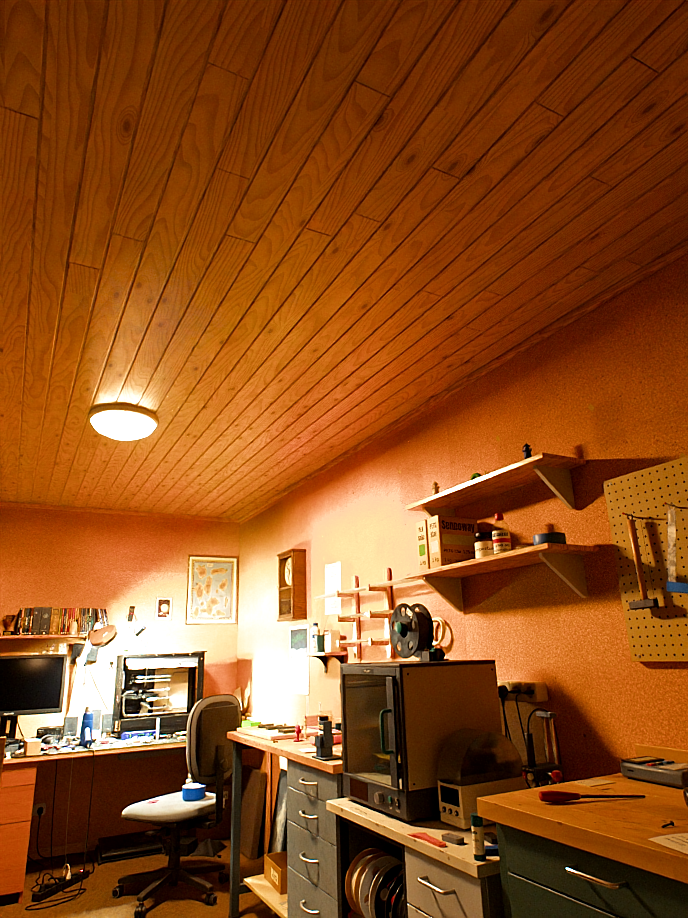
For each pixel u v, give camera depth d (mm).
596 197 1647
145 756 4370
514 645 2303
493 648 2401
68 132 1392
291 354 2456
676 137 1466
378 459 3364
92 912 3184
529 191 1625
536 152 1491
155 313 2134
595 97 1346
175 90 1297
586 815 1323
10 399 2793
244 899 3292
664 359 1881
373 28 1181
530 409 2369
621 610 1915
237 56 1228
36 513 4656
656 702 1779
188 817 3294
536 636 2212
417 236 1780
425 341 2387
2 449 3444
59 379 2610
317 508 3995
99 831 4287
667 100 1358
